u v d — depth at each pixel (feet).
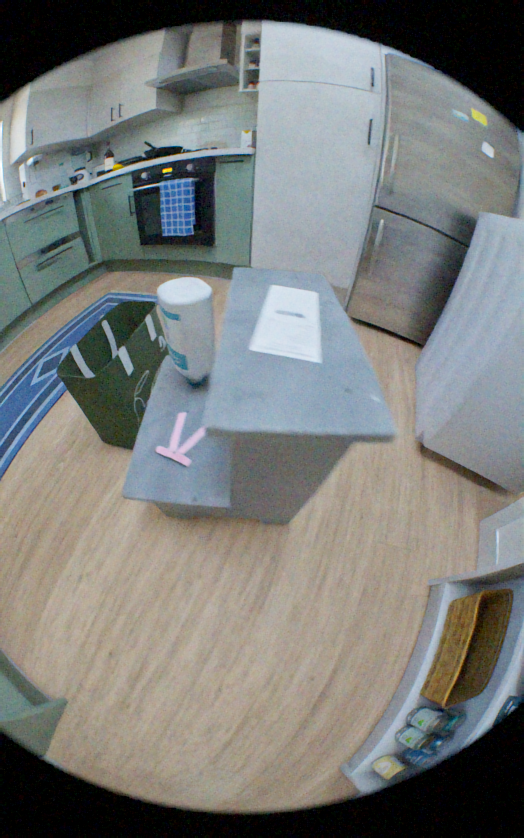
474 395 1.586
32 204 2.409
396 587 1.643
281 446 0.947
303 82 0.980
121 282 5.220
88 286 5.292
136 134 3.175
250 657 1.342
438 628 1.106
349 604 1.602
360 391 0.813
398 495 2.214
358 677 1.125
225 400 0.768
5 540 1.642
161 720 0.825
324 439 0.738
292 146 2.213
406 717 0.532
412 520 2.036
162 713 0.887
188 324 1.316
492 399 1.478
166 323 1.372
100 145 3.387
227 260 4.442
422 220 2.165
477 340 1.633
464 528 1.898
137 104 1.818
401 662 1.134
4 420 2.585
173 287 1.330
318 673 1.211
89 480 2.224
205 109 2.493
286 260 4.030
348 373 0.866
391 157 1.597
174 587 1.697
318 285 1.351
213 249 4.329
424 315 3.310
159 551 1.879
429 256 2.537
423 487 2.252
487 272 1.403
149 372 2.329
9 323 3.638
